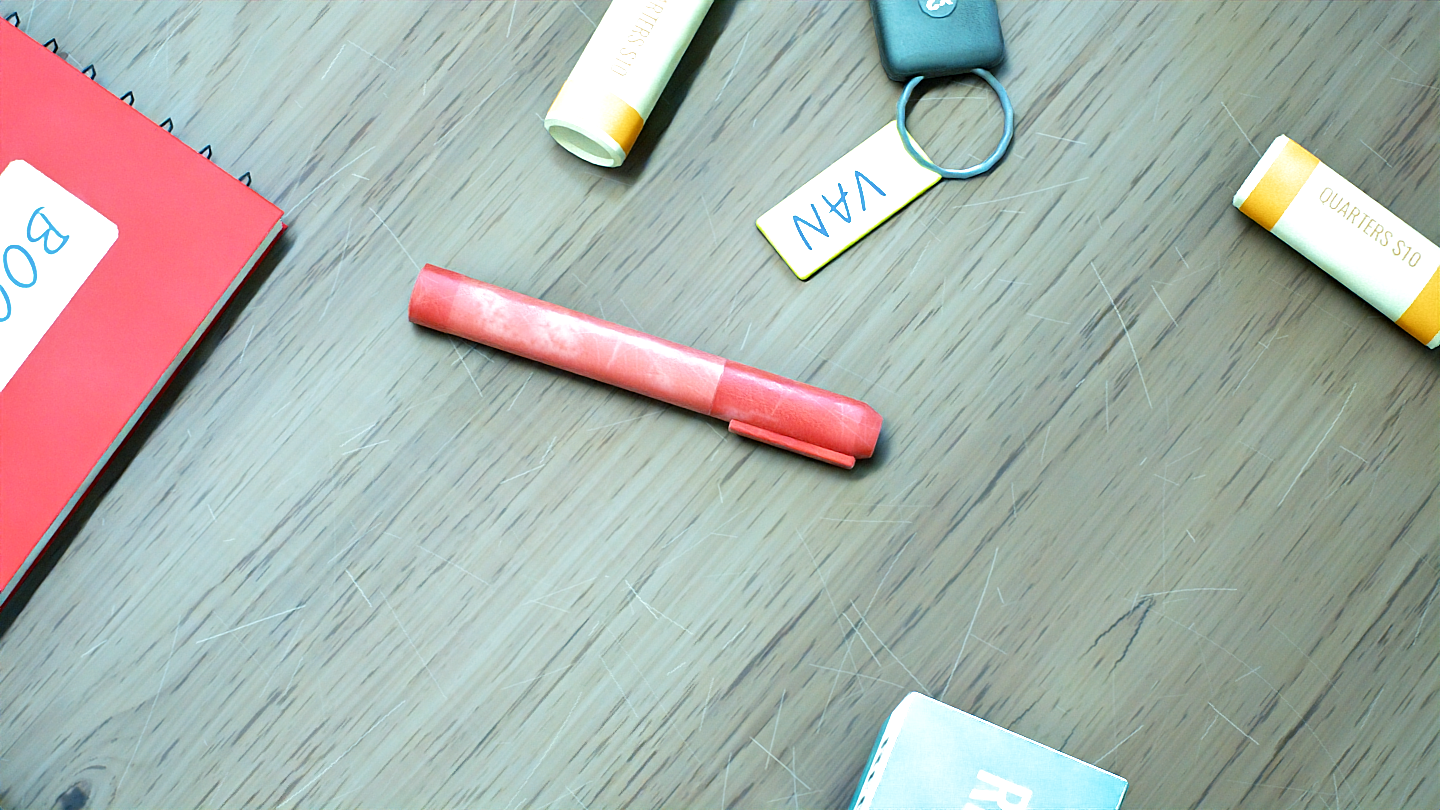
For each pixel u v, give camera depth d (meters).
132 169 0.824
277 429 0.823
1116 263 0.850
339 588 0.813
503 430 0.827
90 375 0.809
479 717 0.807
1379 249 0.830
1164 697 0.820
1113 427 0.838
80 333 0.811
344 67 0.850
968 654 0.819
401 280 0.835
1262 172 0.834
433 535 0.818
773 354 0.837
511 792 0.802
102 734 0.799
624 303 0.838
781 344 0.838
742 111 0.854
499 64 0.853
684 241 0.843
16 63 0.829
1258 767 0.816
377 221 0.839
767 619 0.818
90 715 0.800
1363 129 0.865
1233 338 0.847
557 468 0.825
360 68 0.850
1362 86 0.868
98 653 0.804
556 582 0.817
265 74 0.848
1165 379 0.842
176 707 0.802
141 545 0.812
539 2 0.859
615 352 0.818
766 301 0.841
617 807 0.803
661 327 0.837
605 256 0.841
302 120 0.845
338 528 0.817
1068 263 0.849
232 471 0.819
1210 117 0.863
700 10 0.842
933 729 0.753
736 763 0.808
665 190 0.847
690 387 0.817
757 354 0.837
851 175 0.848
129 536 0.813
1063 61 0.864
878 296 0.843
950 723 0.753
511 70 0.853
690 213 0.846
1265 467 0.838
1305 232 0.835
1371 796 0.816
